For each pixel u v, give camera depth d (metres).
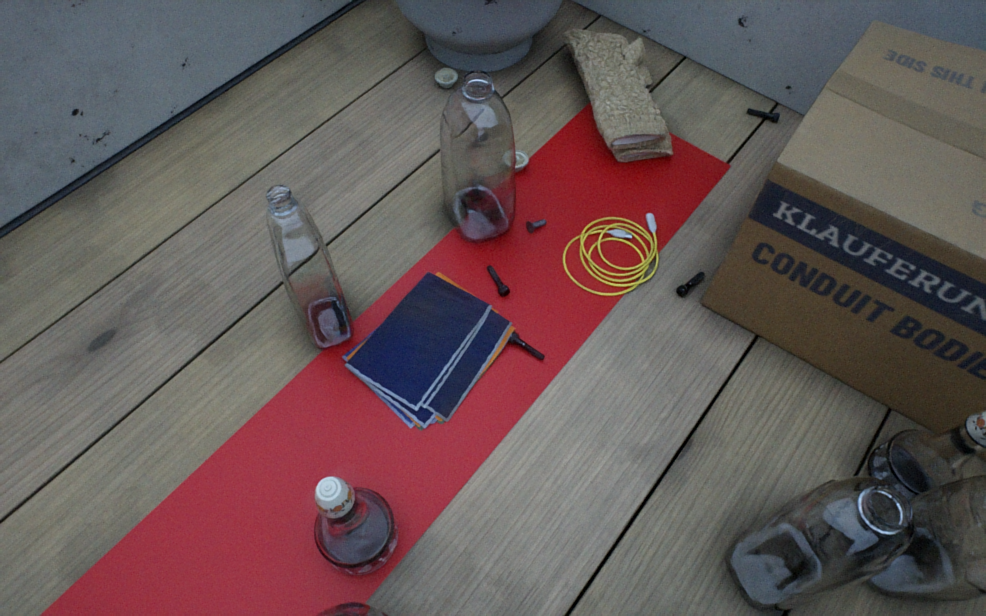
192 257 0.991
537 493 0.824
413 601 0.756
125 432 0.848
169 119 1.140
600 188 1.084
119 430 0.849
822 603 0.768
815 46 1.092
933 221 0.684
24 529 0.783
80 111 0.999
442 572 0.773
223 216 1.033
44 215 1.025
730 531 0.807
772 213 0.774
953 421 0.845
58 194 1.047
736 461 0.853
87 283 0.964
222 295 0.958
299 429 0.856
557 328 0.946
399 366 0.888
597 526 0.806
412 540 0.789
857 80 0.801
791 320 0.886
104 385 0.881
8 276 0.966
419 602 0.756
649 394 0.898
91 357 0.901
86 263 0.982
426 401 0.868
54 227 1.014
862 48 0.845
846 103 0.776
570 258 1.010
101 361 0.899
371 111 1.162
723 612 0.759
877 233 0.710
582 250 1.010
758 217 0.791
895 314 0.776
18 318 0.930
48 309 0.939
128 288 0.960
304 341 0.924
